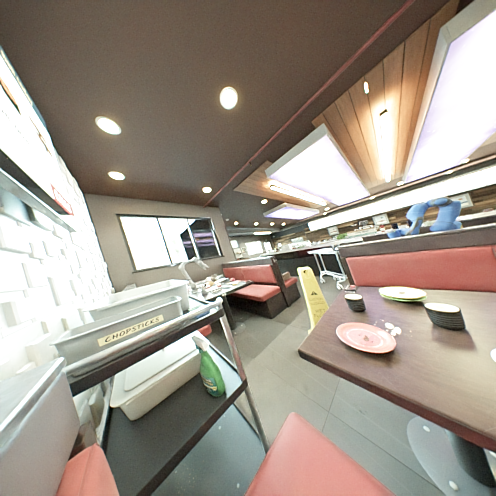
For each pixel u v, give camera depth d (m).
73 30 0.710
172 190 2.343
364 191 3.886
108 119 1.125
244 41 0.859
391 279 1.108
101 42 0.762
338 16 0.834
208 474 0.514
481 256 0.803
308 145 1.603
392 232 1.436
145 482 0.333
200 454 0.572
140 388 0.494
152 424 0.457
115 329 0.379
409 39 0.994
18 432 0.135
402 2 0.829
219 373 0.524
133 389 0.495
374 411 0.684
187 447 0.380
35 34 0.701
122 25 0.723
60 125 1.108
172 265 2.467
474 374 0.296
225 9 0.736
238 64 0.957
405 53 1.071
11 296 0.391
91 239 1.544
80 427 0.220
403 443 0.567
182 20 0.743
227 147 1.659
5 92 0.420
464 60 1.014
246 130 1.481
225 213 4.096
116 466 0.372
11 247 0.414
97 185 1.870
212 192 2.682
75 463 0.177
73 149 1.320
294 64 1.016
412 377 0.314
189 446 0.383
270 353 1.199
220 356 0.711
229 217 4.587
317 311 1.132
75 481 0.161
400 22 0.909
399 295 0.628
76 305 0.752
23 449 0.133
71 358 0.324
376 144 2.180
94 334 0.353
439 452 0.524
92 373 0.308
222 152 1.722
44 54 0.765
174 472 0.536
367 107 1.478
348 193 3.776
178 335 0.430
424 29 0.957
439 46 0.958
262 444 0.532
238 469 0.512
